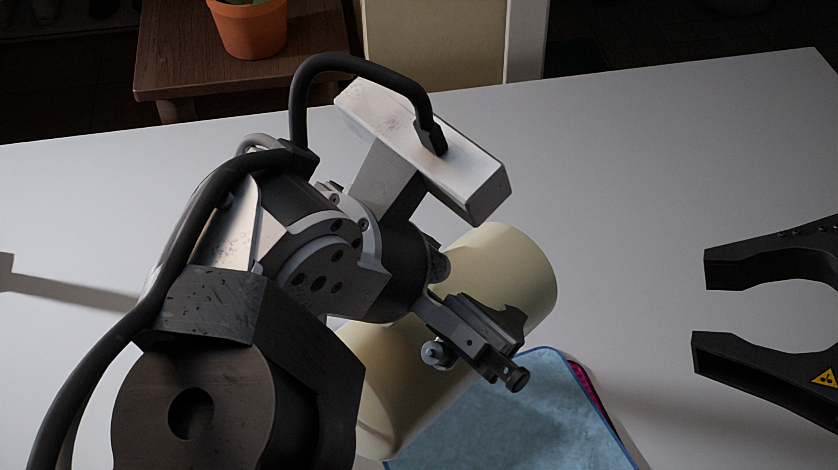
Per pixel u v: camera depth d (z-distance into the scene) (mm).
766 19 2843
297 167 368
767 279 527
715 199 1111
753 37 2775
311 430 338
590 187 1129
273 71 1327
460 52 1303
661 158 1165
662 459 862
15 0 2865
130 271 1043
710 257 521
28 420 904
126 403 321
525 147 1185
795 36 2775
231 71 1329
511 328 456
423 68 1313
